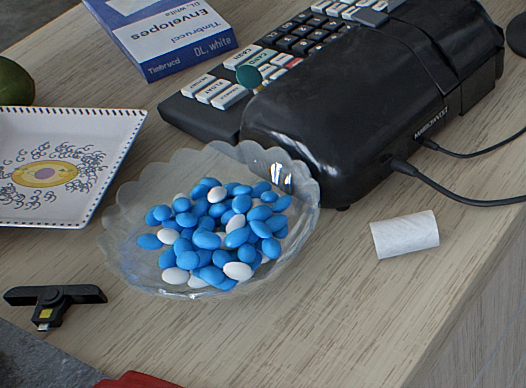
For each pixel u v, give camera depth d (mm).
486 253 581
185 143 676
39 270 580
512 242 630
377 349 524
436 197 623
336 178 577
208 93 662
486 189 628
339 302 553
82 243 598
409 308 547
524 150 659
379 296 555
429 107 628
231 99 650
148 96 724
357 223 605
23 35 2555
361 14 640
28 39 795
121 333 539
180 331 539
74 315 551
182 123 661
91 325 544
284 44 710
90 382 510
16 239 603
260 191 556
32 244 599
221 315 547
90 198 613
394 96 602
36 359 523
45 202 613
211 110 651
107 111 667
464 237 592
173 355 525
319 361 519
